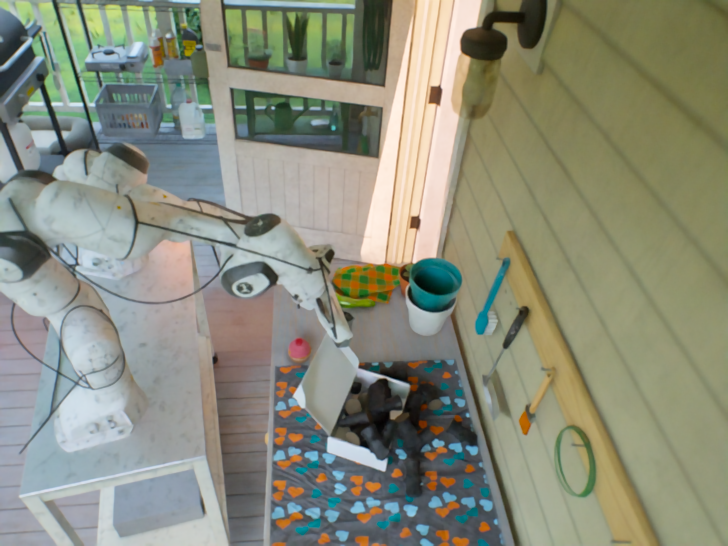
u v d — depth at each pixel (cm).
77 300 118.7
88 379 126.5
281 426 138.8
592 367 91.4
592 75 90.4
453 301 151.3
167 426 141.4
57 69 343.0
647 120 76.5
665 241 73.3
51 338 159.7
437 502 127.0
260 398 246.7
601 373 89.0
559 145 101.6
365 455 129.6
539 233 112.1
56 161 353.9
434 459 135.0
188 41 364.6
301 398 121.7
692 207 67.3
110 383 129.7
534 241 113.8
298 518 122.2
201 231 108.6
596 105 88.6
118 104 360.2
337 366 139.2
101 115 365.1
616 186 84.3
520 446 121.8
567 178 100.7
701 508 67.8
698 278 67.4
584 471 96.1
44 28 364.4
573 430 91.4
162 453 135.8
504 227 131.5
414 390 149.7
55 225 89.8
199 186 364.4
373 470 131.8
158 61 355.4
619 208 83.2
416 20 228.7
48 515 134.2
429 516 124.5
